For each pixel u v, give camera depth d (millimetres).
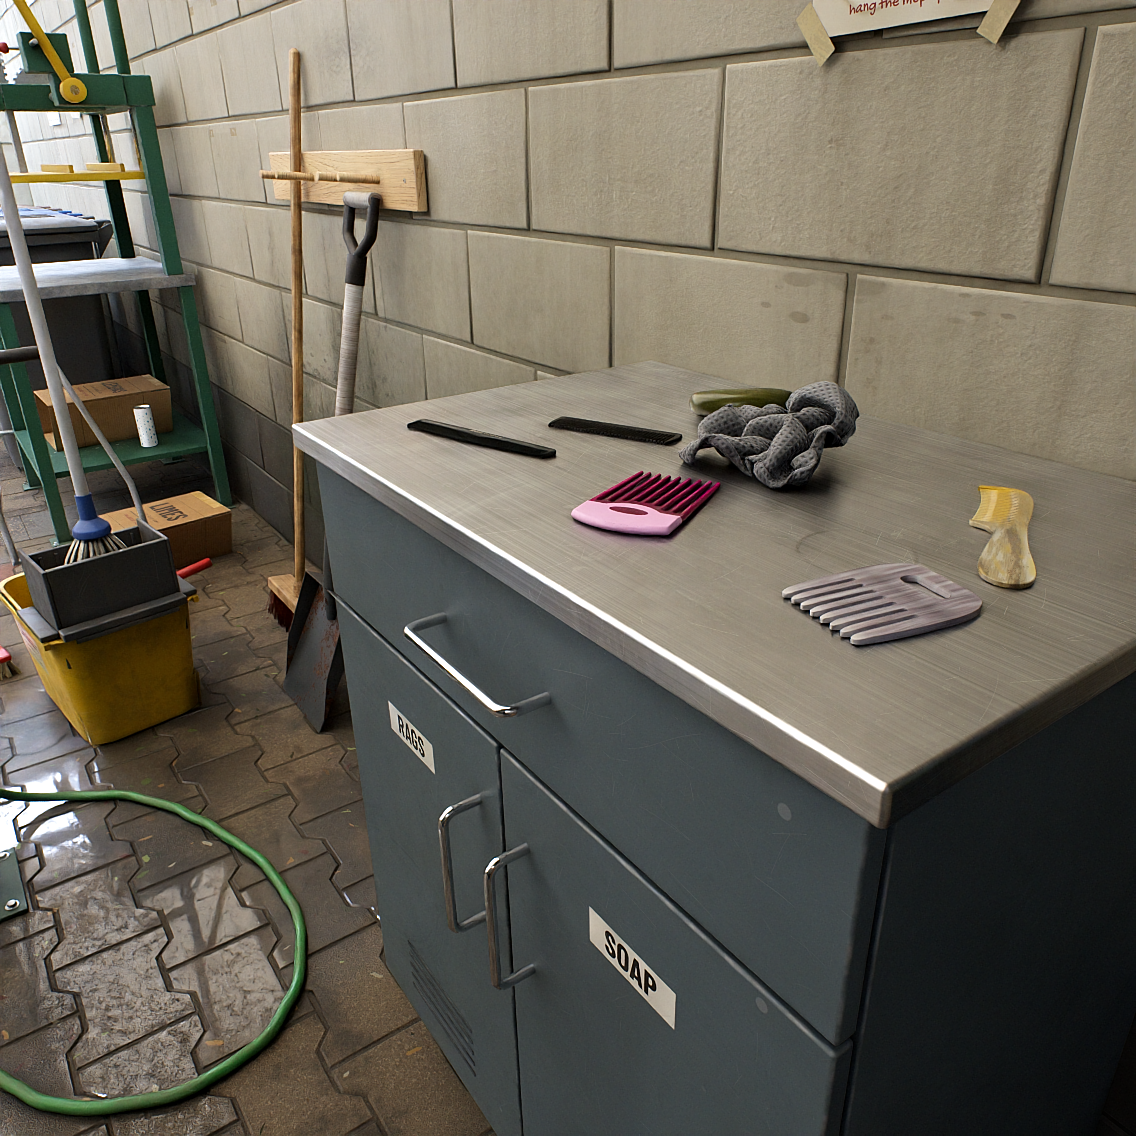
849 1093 533
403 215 1699
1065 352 779
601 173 1211
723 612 555
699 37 1016
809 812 469
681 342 1167
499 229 1453
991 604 558
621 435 887
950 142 814
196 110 2543
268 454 2826
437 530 722
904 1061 562
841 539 653
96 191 3958
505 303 1486
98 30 3212
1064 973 697
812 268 976
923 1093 601
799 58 920
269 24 1981
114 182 3244
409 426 936
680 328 1162
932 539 650
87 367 3593
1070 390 783
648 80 1098
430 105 1520
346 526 942
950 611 539
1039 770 532
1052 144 745
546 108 1272
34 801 1720
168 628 1909
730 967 566
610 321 1279
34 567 1750
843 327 963
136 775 1819
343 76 1755
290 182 1961
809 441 770
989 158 789
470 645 763
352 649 1032
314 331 2231
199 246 2868
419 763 944
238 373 2867
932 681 479
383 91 1639
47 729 1972
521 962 852
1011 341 815
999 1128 735
